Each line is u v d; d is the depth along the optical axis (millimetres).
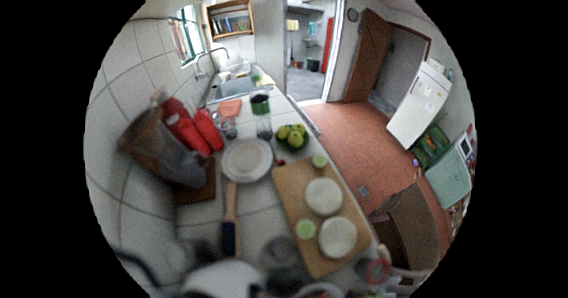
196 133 323
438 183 772
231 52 857
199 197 292
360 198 1077
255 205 298
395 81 2115
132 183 139
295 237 232
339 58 1593
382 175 1222
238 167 370
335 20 1151
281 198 296
